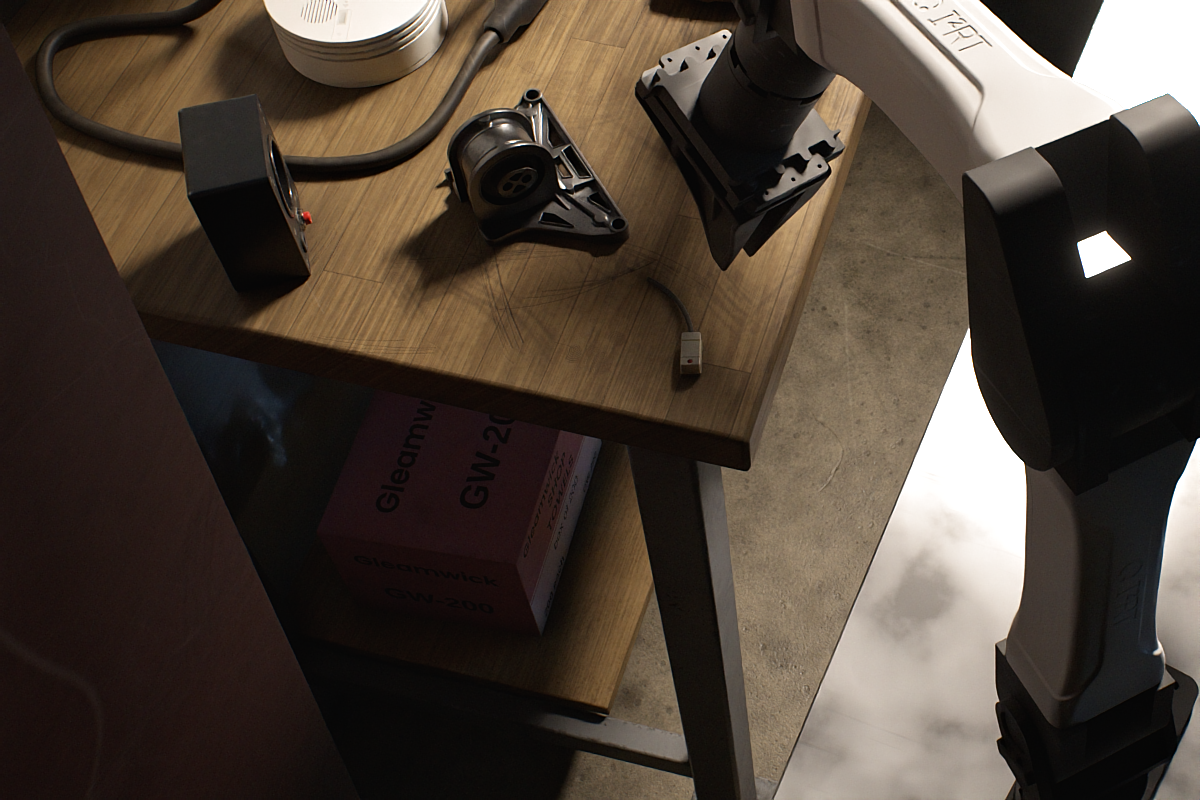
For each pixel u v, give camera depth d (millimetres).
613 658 1694
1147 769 847
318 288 1062
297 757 815
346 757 1821
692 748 1576
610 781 1812
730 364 1036
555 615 1720
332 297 1058
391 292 1062
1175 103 605
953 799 917
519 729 1687
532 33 1199
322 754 855
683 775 1681
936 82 639
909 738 937
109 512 546
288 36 1136
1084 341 599
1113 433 623
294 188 1093
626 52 1190
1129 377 611
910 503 1025
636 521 1786
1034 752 808
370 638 1700
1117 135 606
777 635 1917
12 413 471
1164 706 810
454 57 1183
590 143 1139
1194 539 1015
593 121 1151
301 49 1140
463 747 1830
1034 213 579
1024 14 2521
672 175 1125
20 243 452
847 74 717
